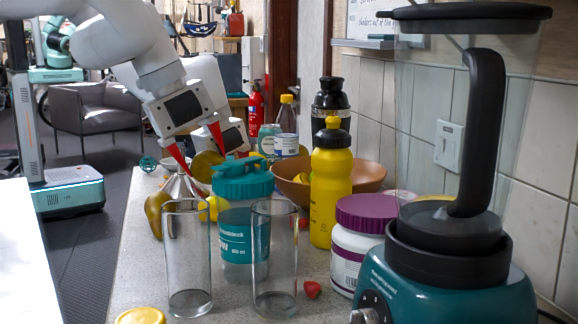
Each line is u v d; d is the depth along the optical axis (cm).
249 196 72.2
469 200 41.6
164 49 81.5
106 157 532.4
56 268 284.0
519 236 77.7
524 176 75.8
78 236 328.2
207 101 86.2
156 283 77.4
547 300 72.0
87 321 232.4
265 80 262.8
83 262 291.4
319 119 124.6
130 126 533.3
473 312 47.7
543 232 72.7
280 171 113.7
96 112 515.4
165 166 136.0
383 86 122.6
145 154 545.6
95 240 322.0
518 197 77.4
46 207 346.9
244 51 275.1
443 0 96.0
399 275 51.5
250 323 66.8
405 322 48.9
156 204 97.7
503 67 39.0
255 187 72.1
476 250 48.9
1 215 111.5
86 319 234.0
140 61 81.2
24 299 76.7
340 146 84.6
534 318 50.8
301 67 234.6
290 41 238.6
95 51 74.0
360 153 139.1
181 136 445.0
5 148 482.7
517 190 77.5
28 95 334.5
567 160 67.5
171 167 135.5
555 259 70.7
